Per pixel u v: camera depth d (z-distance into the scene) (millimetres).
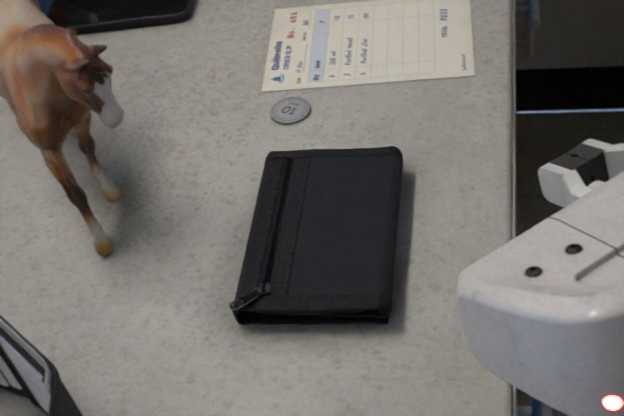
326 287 518
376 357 506
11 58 528
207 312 544
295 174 582
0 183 649
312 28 717
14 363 474
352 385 496
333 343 516
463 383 487
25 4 571
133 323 547
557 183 421
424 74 660
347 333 520
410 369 498
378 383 495
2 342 457
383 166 576
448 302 524
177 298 555
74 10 768
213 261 570
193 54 718
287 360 513
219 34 731
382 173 572
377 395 490
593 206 369
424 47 681
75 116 547
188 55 718
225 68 700
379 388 493
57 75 498
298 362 511
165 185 623
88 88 483
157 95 690
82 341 543
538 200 1809
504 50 666
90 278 576
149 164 639
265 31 724
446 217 567
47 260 592
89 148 593
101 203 620
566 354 316
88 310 559
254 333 529
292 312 514
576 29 1822
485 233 554
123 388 516
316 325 526
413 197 582
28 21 562
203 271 566
